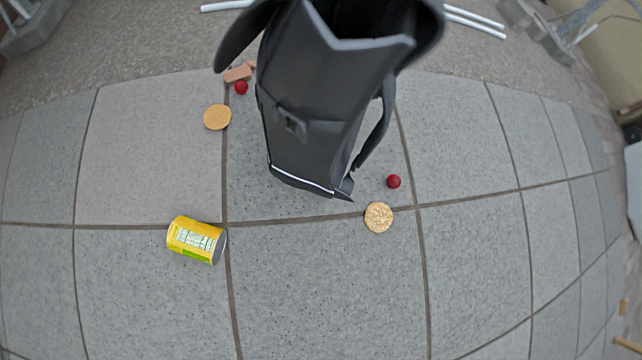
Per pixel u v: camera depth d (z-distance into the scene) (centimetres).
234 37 18.9
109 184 44.9
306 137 19.0
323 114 18.0
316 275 46.7
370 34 38.5
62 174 42.7
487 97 69.1
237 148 51.8
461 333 46.2
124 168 46.5
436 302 48.0
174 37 58.1
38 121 44.5
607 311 53.7
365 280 47.7
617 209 73.8
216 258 41.6
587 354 46.2
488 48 78.6
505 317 48.5
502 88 72.8
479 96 68.4
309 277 46.4
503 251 54.0
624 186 83.4
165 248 43.7
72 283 36.3
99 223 42.0
